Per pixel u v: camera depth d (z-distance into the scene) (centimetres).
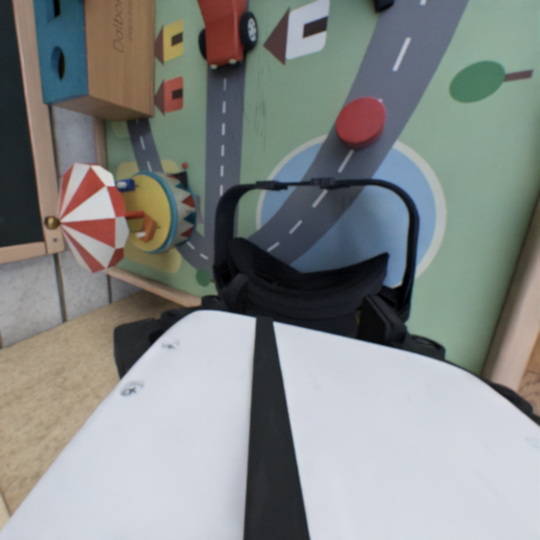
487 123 17.6
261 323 8.4
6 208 35.9
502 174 17.5
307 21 23.1
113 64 30.3
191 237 36.4
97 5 27.5
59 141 41.3
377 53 20.5
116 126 43.0
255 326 8.1
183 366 5.9
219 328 8.0
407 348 8.9
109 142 45.0
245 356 6.3
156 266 42.8
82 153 44.7
